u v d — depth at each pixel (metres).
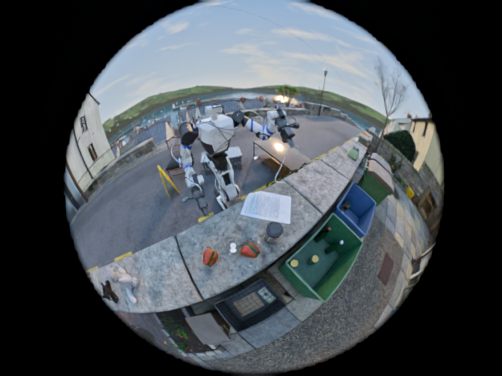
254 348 0.368
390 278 0.558
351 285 0.849
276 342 0.437
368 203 0.936
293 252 0.911
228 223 0.660
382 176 0.899
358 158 1.322
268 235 0.513
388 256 0.908
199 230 0.617
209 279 0.429
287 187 0.870
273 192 0.832
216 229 0.630
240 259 0.519
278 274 0.778
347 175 1.000
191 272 0.439
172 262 0.454
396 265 0.663
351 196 1.133
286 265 0.595
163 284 0.346
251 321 0.628
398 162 2.290
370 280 0.770
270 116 0.696
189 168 0.842
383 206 1.756
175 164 2.018
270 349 0.343
